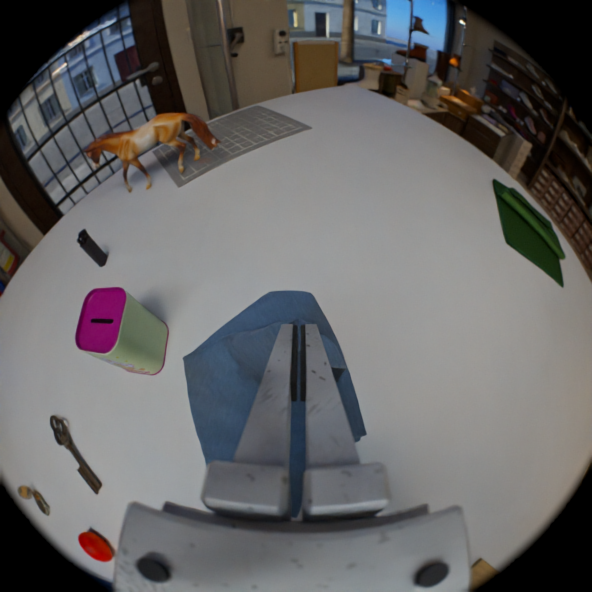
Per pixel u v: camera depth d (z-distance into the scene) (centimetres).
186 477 20.1
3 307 30.6
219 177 38.5
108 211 37.9
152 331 23.6
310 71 109.0
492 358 23.8
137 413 23.0
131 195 39.1
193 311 28.1
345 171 37.9
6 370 23.7
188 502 18.7
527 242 31.0
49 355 25.7
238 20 57.6
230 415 22.5
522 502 13.0
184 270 30.6
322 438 5.5
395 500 18.2
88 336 18.3
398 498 18.3
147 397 23.8
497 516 13.6
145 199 37.9
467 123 131.8
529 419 19.3
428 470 19.3
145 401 23.6
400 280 28.9
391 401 23.1
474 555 10.8
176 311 28.2
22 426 19.3
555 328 24.2
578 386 18.6
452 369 23.9
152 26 37.9
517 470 16.3
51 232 38.5
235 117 49.6
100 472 19.0
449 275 29.0
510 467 16.9
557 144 105.7
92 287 30.5
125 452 20.8
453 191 36.3
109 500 17.3
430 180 37.4
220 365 23.8
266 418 6.1
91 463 19.4
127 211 37.0
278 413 6.3
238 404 22.7
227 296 28.8
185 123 98.9
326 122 46.6
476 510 15.3
